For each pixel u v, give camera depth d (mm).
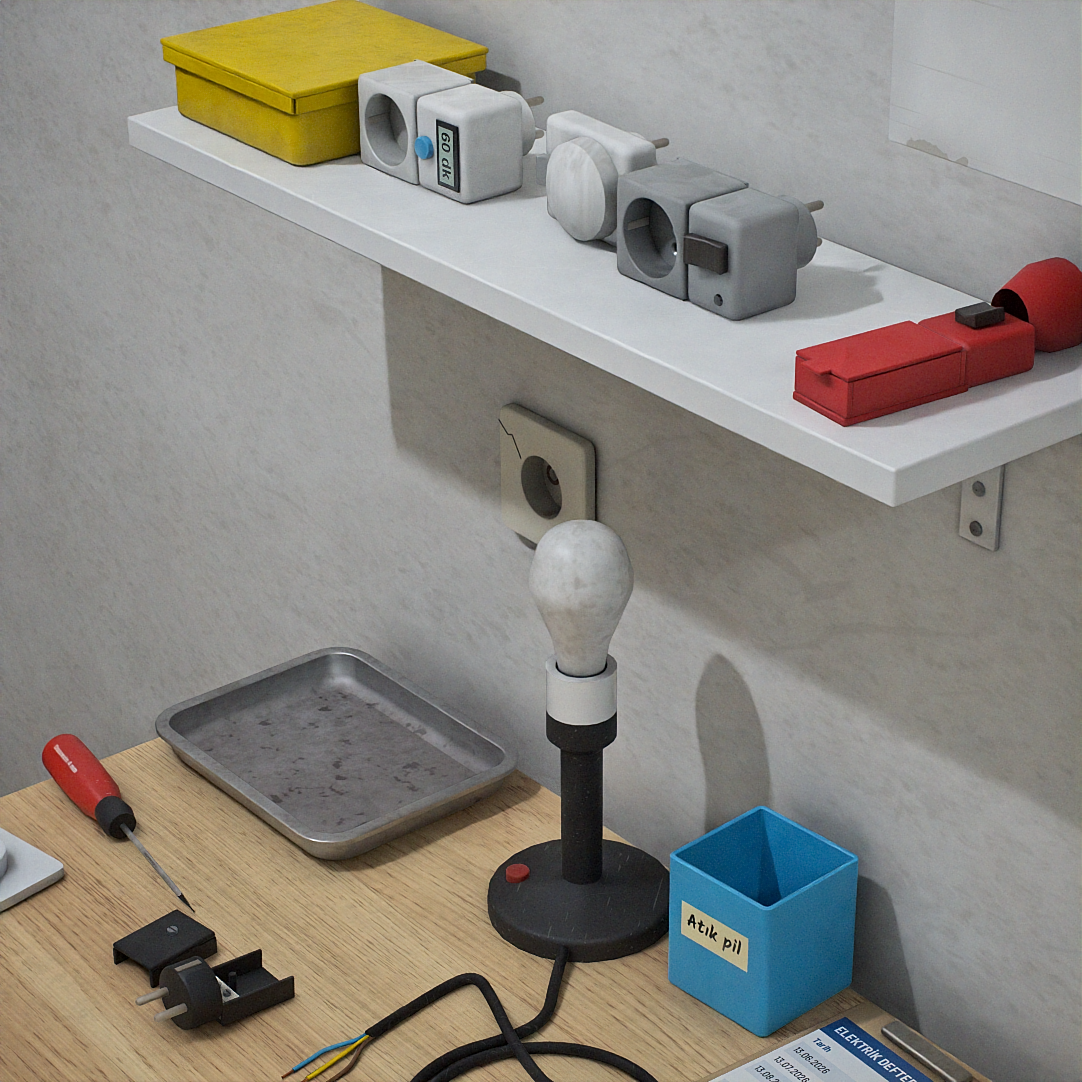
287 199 1439
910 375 1167
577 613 1454
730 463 1481
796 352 1175
